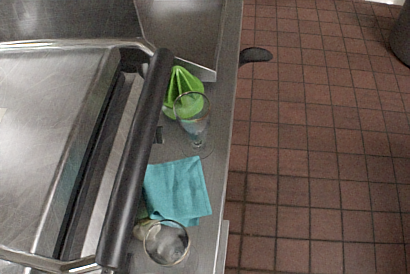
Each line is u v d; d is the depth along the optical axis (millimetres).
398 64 1899
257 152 1628
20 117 381
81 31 540
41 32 549
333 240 1358
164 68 389
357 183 1493
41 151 351
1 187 329
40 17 517
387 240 1328
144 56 579
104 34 541
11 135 367
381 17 2167
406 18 1708
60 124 370
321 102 1770
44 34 553
